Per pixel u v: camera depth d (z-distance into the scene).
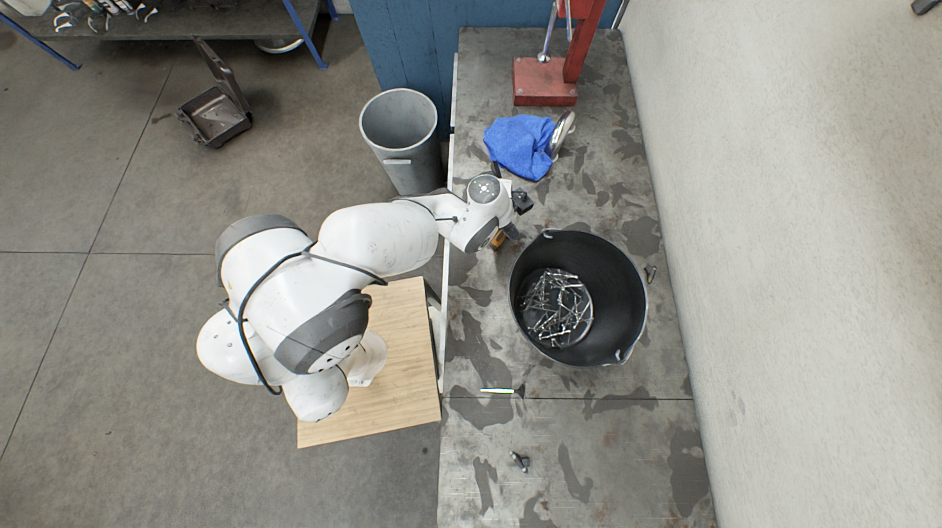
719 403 0.739
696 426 0.793
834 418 0.496
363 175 2.051
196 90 2.292
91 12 2.187
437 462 1.516
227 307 0.345
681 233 0.888
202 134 2.059
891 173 0.429
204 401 1.601
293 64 2.377
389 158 1.482
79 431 1.551
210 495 1.466
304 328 0.307
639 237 0.965
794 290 0.565
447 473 0.758
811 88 0.537
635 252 0.949
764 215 0.627
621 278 0.748
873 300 0.448
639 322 0.674
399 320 0.963
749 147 0.664
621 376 0.832
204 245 1.886
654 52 1.033
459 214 0.641
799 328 0.555
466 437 0.784
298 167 2.071
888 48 0.432
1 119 2.205
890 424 0.426
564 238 0.765
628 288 0.731
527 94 1.088
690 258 0.849
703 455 0.771
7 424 1.558
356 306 0.345
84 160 2.088
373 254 0.353
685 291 0.868
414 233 0.409
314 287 0.327
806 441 0.538
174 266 1.841
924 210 0.396
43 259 1.853
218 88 2.200
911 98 0.408
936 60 0.384
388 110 1.605
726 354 0.720
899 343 0.419
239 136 2.154
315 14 2.193
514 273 0.745
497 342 0.860
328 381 0.565
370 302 0.383
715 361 0.754
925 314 0.394
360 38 2.471
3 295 1.779
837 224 0.496
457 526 0.723
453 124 1.167
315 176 2.048
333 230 0.344
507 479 0.754
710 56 0.779
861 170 0.464
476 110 1.127
